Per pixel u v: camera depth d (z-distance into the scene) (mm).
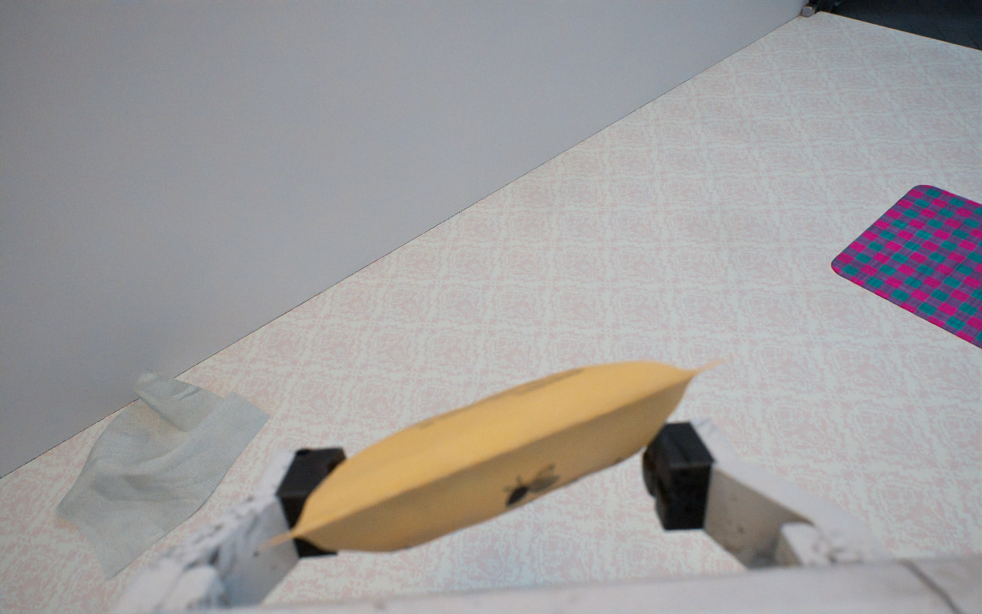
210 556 89
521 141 746
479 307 634
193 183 507
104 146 445
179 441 564
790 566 80
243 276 600
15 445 552
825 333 550
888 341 535
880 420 484
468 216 746
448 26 573
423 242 723
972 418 474
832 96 821
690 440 107
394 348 610
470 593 69
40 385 531
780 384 519
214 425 527
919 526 424
